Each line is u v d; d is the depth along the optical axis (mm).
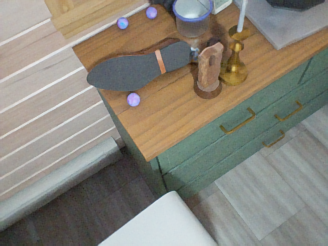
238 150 1278
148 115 811
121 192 1599
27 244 1521
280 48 869
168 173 988
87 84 1170
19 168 1327
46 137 1272
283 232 1420
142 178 1624
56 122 1236
